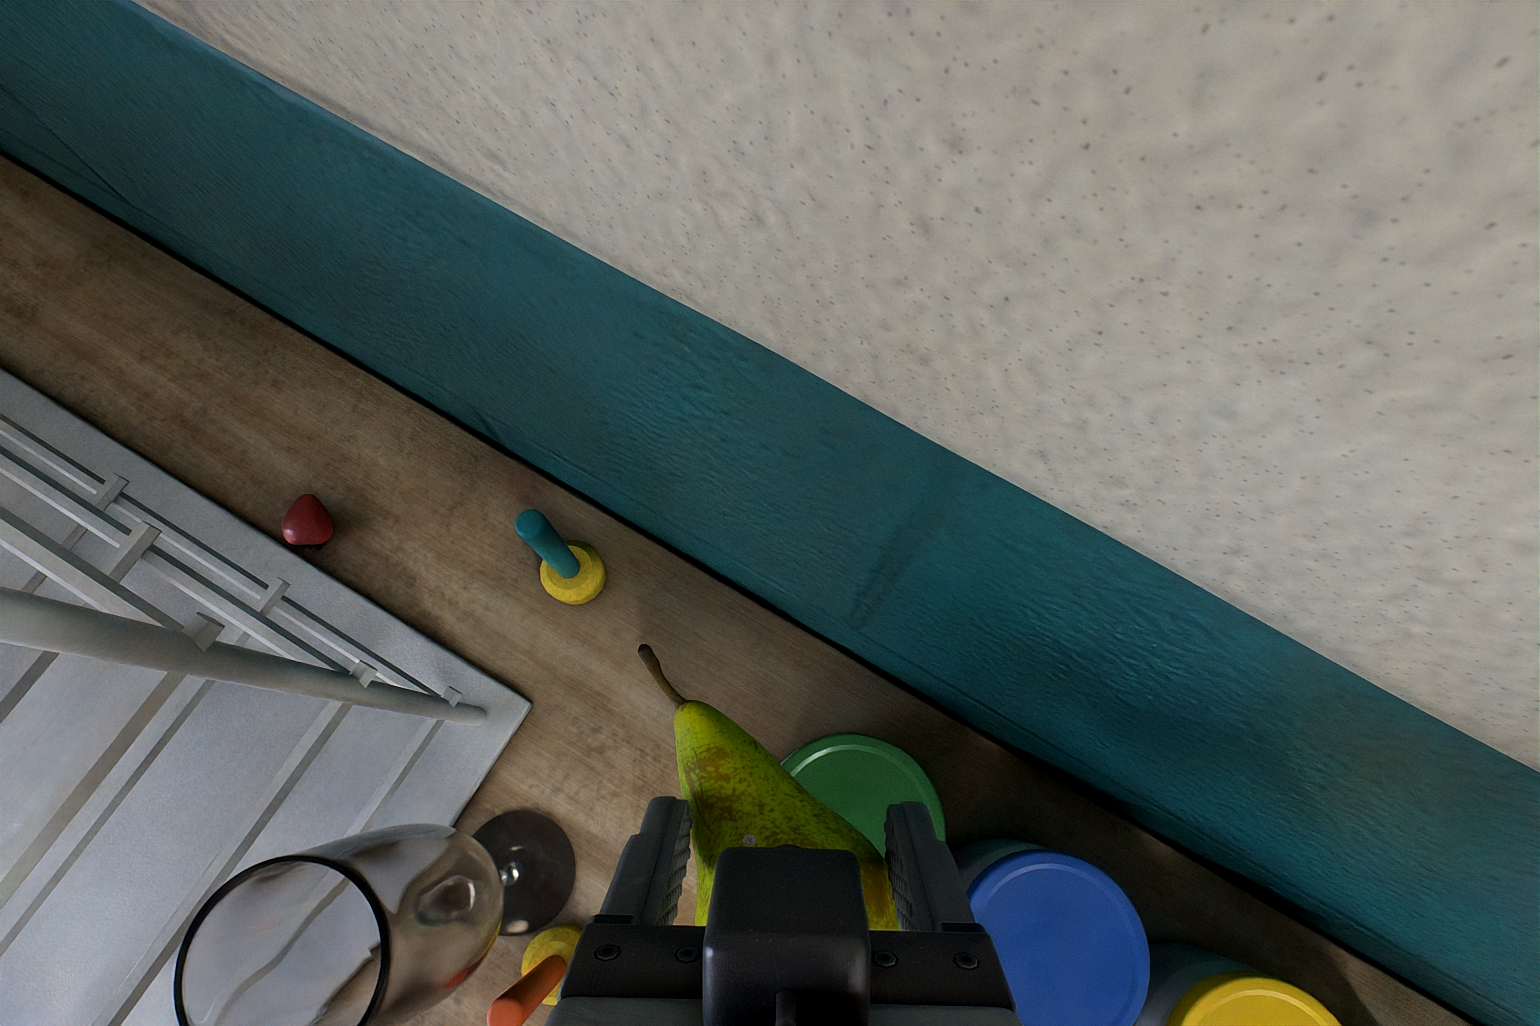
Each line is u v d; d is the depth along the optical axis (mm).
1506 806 192
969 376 157
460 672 435
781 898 135
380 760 422
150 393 479
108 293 496
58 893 401
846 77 111
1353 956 416
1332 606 159
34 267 500
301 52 189
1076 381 141
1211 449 137
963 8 93
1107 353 131
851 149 122
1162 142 95
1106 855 425
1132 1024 333
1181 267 108
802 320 173
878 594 324
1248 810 308
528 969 385
